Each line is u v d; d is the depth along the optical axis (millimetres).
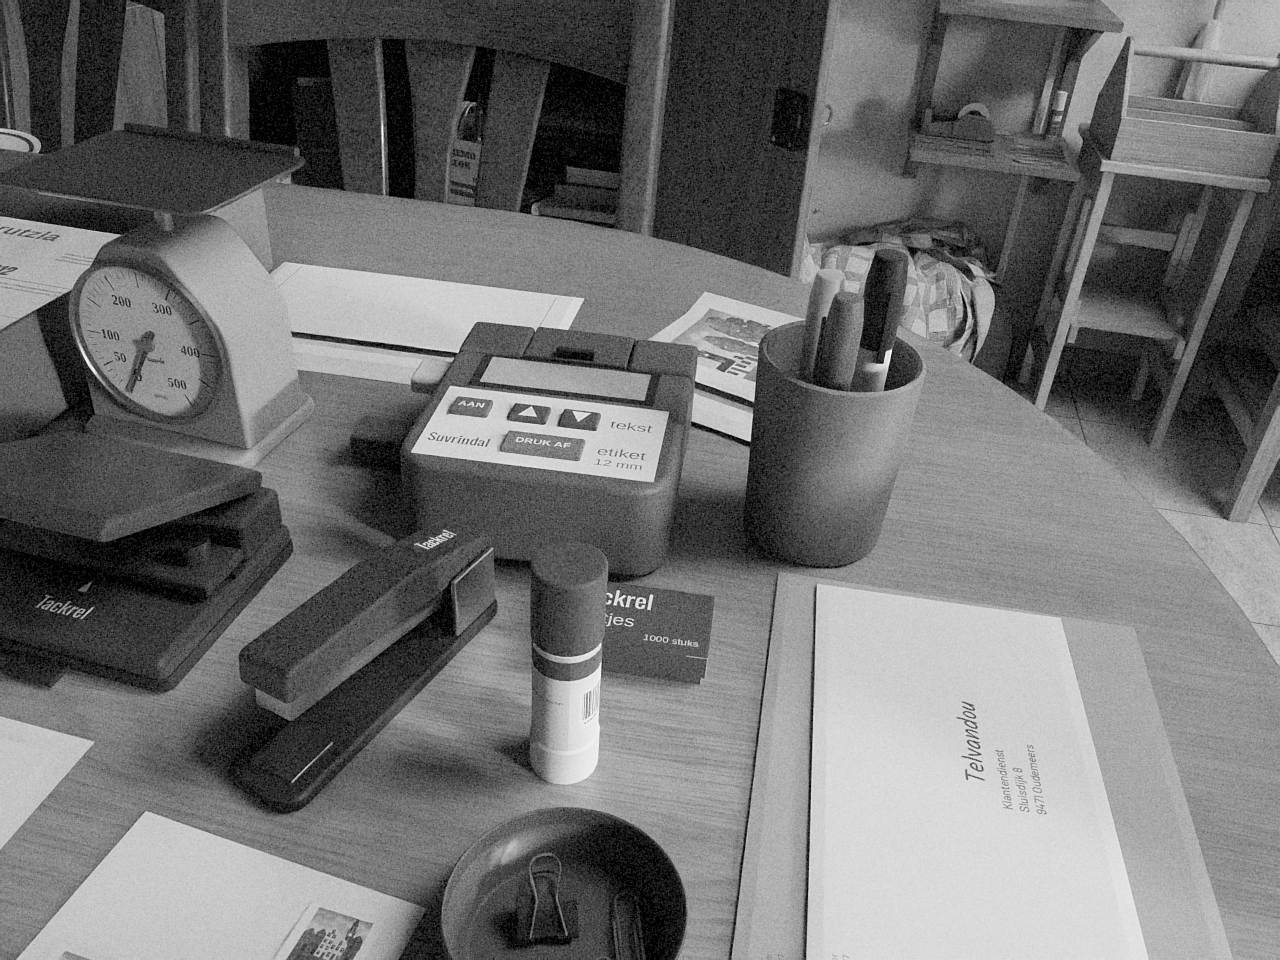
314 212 847
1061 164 1914
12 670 409
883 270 446
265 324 529
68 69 1607
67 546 440
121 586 435
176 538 449
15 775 369
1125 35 1984
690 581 486
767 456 481
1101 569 511
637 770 392
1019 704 426
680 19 1534
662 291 755
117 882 338
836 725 411
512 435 478
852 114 2167
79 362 576
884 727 411
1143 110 1870
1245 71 1973
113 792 369
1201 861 369
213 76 994
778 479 481
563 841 353
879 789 386
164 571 431
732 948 334
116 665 407
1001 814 379
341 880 345
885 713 418
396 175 2055
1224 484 2027
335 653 365
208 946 323
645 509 460
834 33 1327
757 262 1549
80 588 432
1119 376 2343
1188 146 1801
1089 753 406
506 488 461
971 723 416
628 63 939
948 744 406
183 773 378
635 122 952
